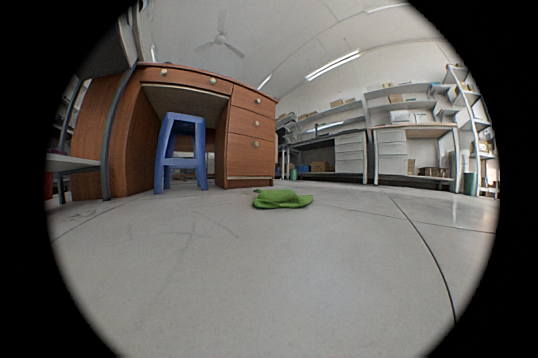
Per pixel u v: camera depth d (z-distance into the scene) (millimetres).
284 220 179
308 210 232
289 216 198
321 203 292
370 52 718
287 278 65
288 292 53
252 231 140
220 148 667
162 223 125
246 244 109
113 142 169
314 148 2184
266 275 68
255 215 202
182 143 883
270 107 697
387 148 856
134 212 135
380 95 937
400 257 53
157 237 88
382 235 98
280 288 56
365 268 59
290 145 2077
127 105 172
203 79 379
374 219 150
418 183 775
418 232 74
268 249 102
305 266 76
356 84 1246
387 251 68
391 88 697
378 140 930
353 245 94
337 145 1338
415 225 91
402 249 61
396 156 766
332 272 65
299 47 1167
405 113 673
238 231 137
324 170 1796
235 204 278
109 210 99
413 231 80
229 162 564
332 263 75
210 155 2049
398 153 755
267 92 2749
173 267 57
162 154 370
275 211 228
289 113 2560
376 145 961
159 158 361
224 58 1367
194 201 287
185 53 913
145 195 319
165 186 562
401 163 742
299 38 953
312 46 1090
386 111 967
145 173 427
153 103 343
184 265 64
